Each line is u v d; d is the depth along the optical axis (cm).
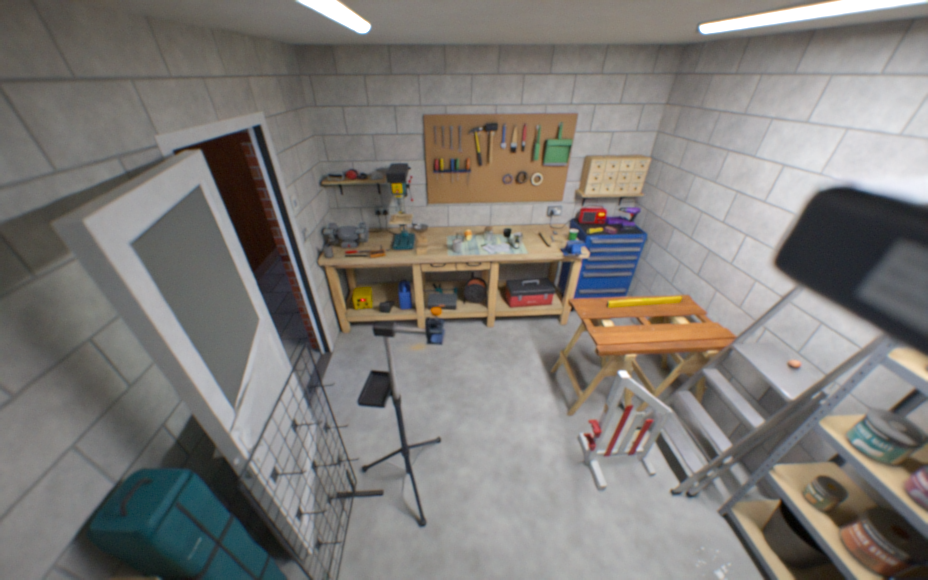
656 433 212.0
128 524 97.5
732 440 238.7
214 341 124.2
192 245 121.3
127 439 114.5
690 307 253.1
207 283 127.3
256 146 214.0
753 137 215.1
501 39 226.6
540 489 215.9
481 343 332.1
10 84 86.3
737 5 112.1
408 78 275.5
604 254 326.9
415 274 310.3
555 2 106.2
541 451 237.5
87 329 102.9
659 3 108.3
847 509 156.5
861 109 159.8
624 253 327.5
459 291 369.6
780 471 171.4
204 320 119.8
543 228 346.8
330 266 300.6
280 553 187.6
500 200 336.6
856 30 160.7
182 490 108.4
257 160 225.7
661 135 303.7
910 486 120.9
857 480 166.2
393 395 174.3
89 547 101.4
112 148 112.7
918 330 25.8
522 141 304.4
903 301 26.6
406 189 306.7
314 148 295.8
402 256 295.0
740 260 227.4
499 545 190.4
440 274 385.6
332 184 320.9
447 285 380.1
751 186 217.6
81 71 103.7
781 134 197.5
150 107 128.2
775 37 199.1
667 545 190.1
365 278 383.1
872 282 28.4
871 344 146.0
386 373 183.2
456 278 389.9
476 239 324.2
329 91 277.7
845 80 165.7
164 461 129.1
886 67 150.4
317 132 294.6
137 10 117.0
